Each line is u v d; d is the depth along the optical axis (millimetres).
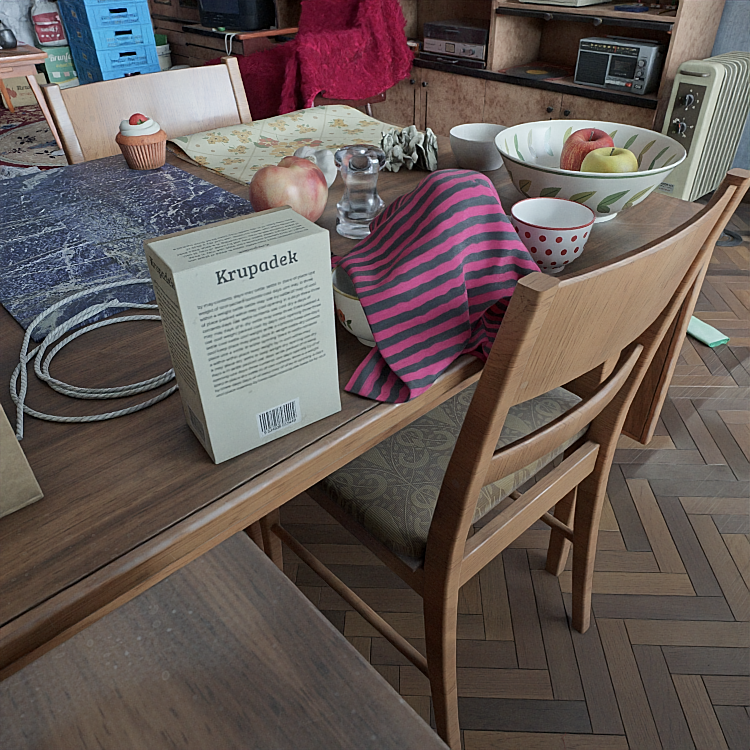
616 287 517
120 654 294
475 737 998
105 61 4126
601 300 518
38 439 464
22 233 768
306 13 3551
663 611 1176
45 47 4447
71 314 606
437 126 3469
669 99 2400
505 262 558
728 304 2106
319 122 1152
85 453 451
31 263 699
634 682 1067
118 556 379
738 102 2498
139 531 393
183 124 1220
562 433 687
